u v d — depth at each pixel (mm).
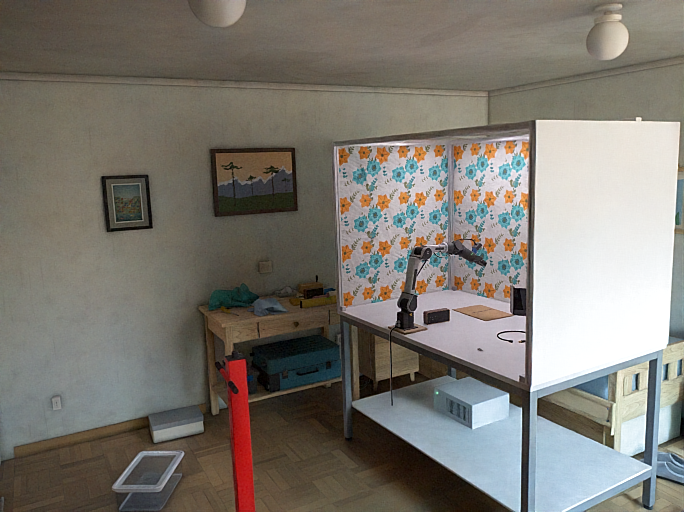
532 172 2096
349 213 3460
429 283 3843
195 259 3918
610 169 2301
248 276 4118
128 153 3630
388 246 3636
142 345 3814
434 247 3043
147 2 2010
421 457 3360
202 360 4027
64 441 3638
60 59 2953
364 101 4406
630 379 3119
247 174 4008
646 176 2430
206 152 3867
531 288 2159
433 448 2991
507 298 3509
